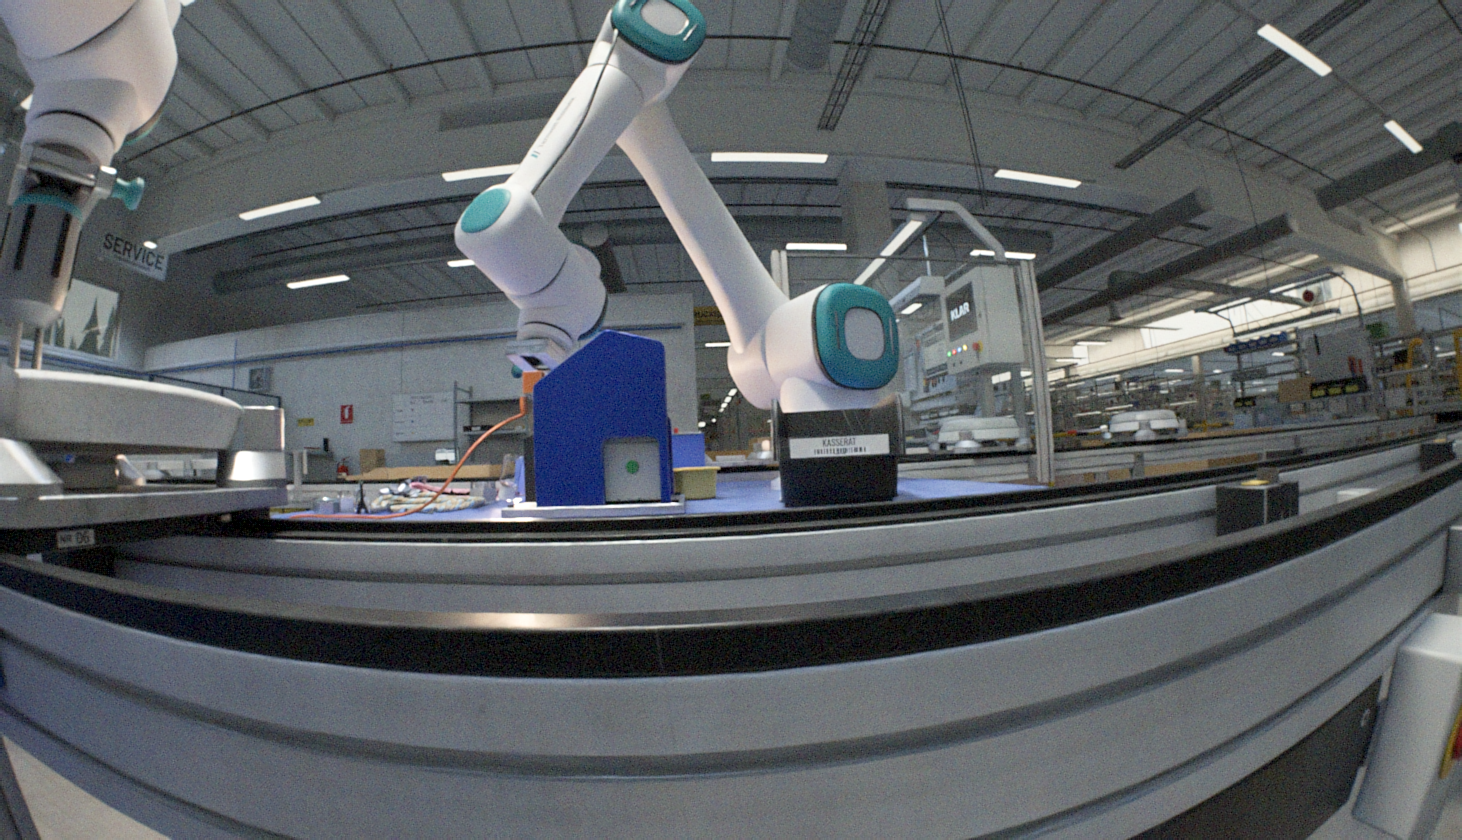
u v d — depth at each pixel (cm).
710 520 37.7
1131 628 12.8
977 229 282.1
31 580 10.6
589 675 12.0
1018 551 36.2
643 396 63.6
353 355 628.4
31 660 10.3
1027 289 182.7
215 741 11.0
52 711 10.2
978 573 35.9
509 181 77.2
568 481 62.5
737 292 109.6
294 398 619.6
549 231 78.5
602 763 12.4
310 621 11.6
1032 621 12.6
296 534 33.8
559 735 11.8
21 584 10.5
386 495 77.3
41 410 15.7
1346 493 37.5
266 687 11.4
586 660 12.0
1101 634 12.7
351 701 11.5
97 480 24.7
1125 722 12.6
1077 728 12.5
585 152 81.1
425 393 630.0
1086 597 12.8
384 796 11.4
